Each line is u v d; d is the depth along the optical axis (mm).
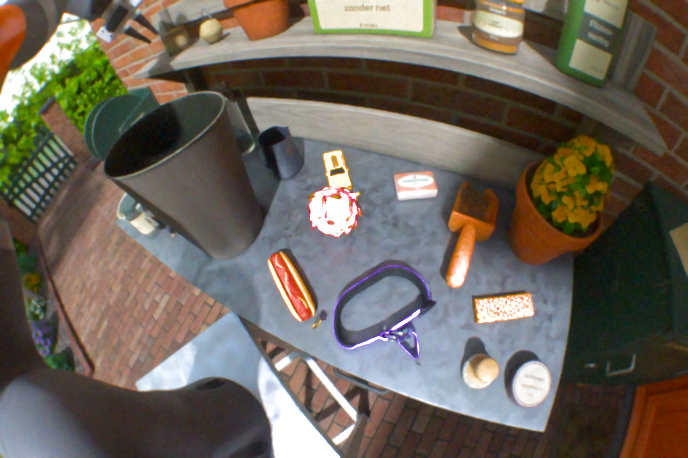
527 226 370
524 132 474
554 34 272
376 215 552
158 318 1413
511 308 392
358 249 517
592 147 242
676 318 169
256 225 545
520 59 258
